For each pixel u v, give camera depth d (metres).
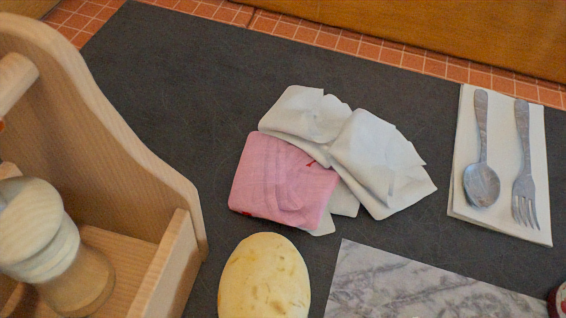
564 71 0.943
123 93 0.474
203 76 0.499
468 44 0.966
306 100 0.462
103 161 0.252
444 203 0.414
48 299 0.285
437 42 0.989
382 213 0.385
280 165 0.394
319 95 0.469
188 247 0.299
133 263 0.342
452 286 0.362
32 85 0.204
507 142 0.464
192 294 0.344
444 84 0.520
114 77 0.488
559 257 0.387
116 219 0.329
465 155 0.448
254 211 0.364
